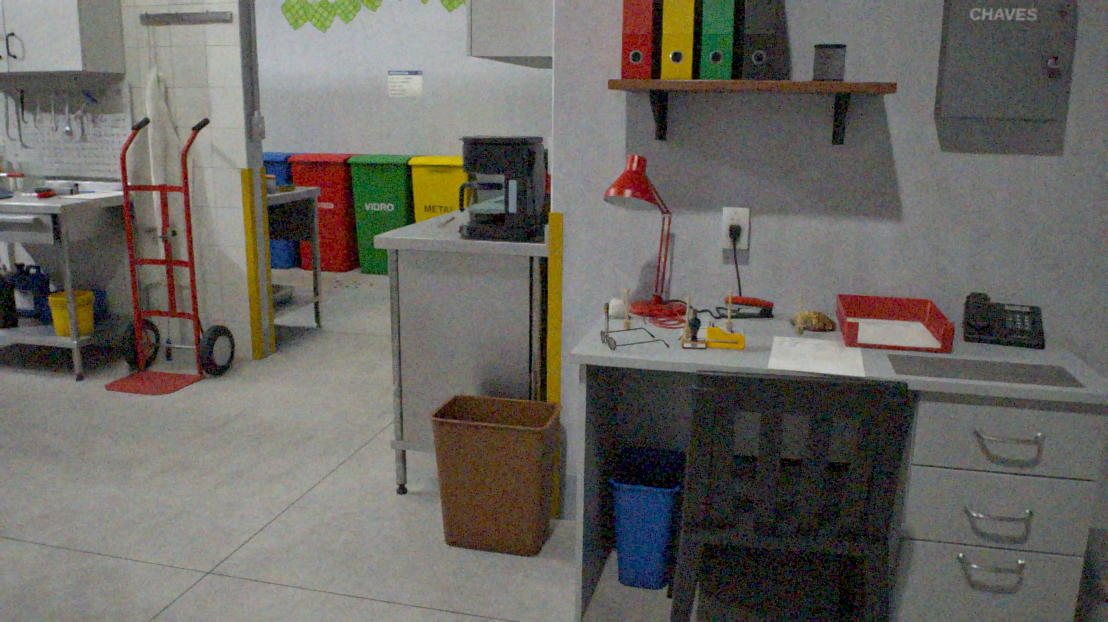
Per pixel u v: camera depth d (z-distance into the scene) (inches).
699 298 101.02
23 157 181.05
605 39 97.31
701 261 100.06
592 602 92.36
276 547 102.83
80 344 162.34
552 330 105.93
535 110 271.76
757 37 82.72
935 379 74.09
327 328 205.61
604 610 90.88
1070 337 92.35
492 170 106.78
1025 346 84.37
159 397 155.14
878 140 92.81
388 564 99.50
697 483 71.32
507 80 271.82
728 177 97.35
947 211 92.66
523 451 97.93
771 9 81.90
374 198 265.96
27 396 154.27
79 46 160.18
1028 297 92.53
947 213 92.71
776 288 98.70
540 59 109.57
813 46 92.35
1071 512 74.02
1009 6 83.99
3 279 170.29
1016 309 89.63
